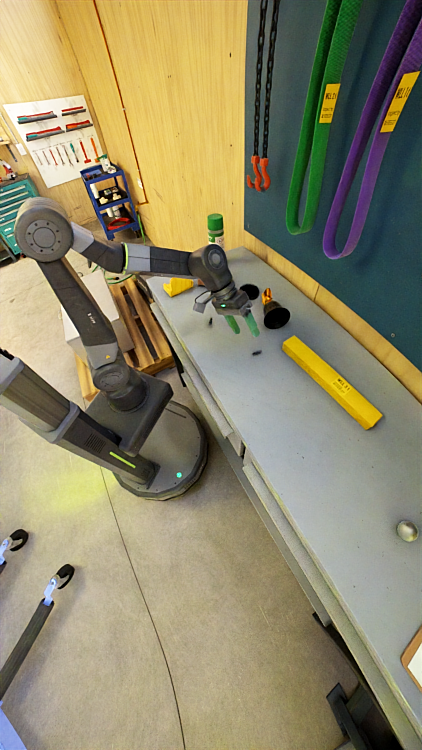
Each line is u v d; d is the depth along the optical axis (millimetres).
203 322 831
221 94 720
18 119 2329
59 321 2269
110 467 805
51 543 1200
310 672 842
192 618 987
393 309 573
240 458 1257
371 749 723
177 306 888
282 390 663
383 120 339
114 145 2498
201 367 726
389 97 316
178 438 1273
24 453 1521
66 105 2442
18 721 843
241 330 797
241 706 807
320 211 635
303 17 421
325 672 838
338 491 506
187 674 866
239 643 916
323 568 426
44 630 970
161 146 1388
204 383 769
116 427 814
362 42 364
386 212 469
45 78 2257
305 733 770
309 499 504
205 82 755
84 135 2735
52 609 1017
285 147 614
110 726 810
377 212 488
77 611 1012
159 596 1048
